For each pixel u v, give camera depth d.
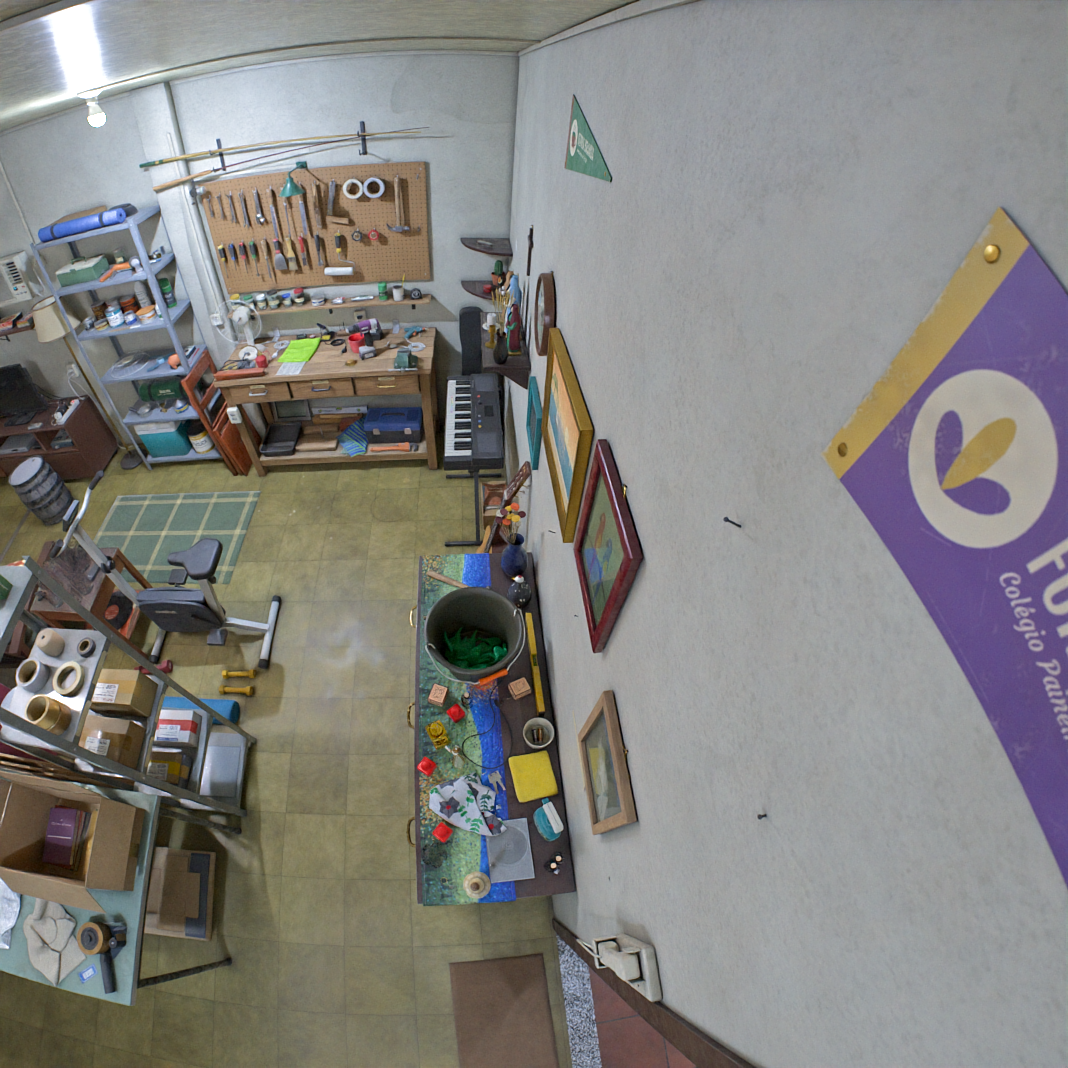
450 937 1.626
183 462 3.341
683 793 0.535
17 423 2.673
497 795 1.394
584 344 0.992
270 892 1.647
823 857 0.277
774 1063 0.267
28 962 0.780
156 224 2.236
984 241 0.158
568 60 0.936
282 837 1.820
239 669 2.342
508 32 1.043
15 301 2.200
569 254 1.086
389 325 3.068
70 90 0.894
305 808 1.926
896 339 0.229
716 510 0.469
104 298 2.489
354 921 1.624
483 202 2.519
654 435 0.631
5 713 0.747
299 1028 1.279
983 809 0.164
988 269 0.160
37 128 1.590
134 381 3.014
